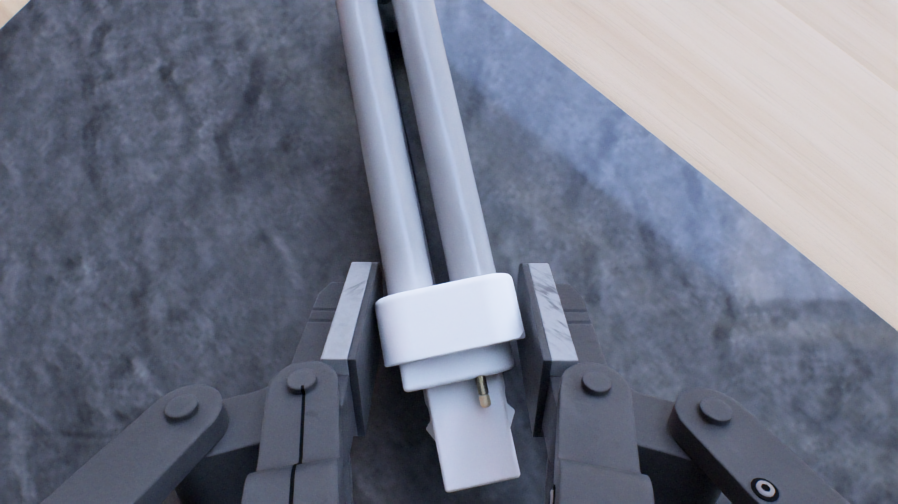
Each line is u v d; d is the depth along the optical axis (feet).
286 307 0.474
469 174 0.397
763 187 0.488
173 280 0.480
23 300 0.481
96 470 0.233
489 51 0.506
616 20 0.516
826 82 0.501
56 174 0.499
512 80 0.501
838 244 0.478
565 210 0.480
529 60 0.503
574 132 0.491
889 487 0.438
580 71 0.509
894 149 0.490
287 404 0.269
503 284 0.360
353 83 0.417
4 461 0.460
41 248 0.488
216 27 0.517
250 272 0.479
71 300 0.480
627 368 0.458
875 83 0.500
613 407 0.269
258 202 0.489
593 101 0.495
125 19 0.521
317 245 0.482
